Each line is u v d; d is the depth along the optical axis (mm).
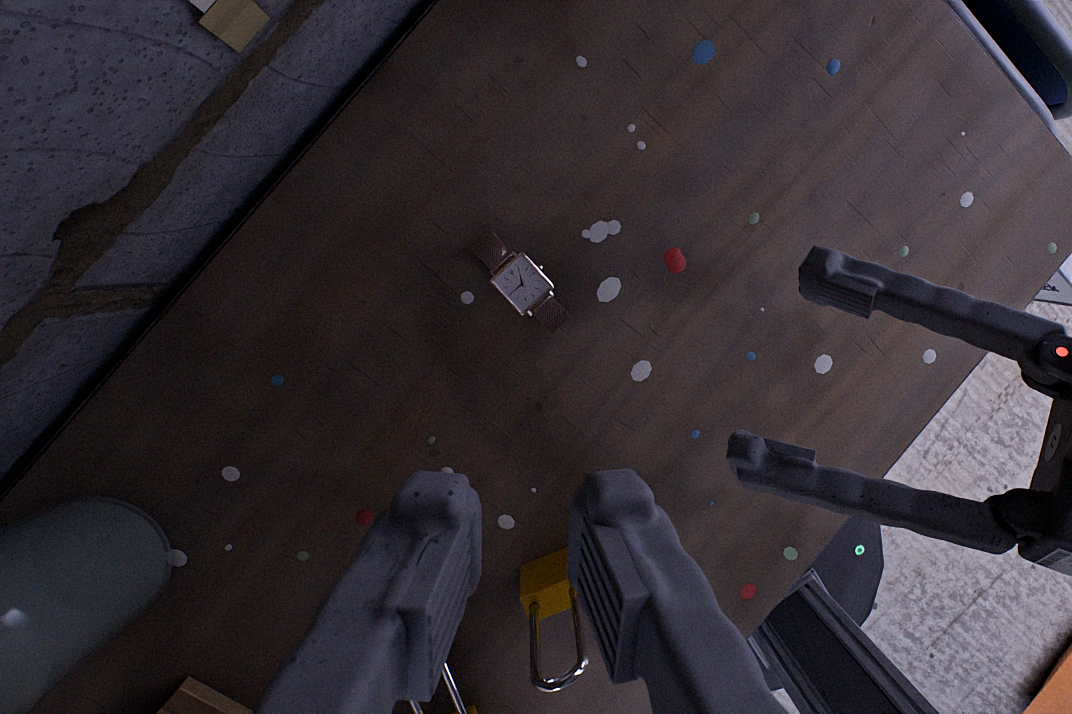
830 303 333
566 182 391
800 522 459
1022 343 283
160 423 366
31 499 358
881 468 466
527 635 429
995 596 1620
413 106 368
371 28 343
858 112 422
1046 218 463
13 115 193
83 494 363
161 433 366
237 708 393
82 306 302
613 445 422
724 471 441
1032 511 248
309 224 366
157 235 312
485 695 430
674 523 439
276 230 363
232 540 383
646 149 398
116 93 222
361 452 390
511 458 410
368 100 363
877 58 420
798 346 438
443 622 127
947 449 1527
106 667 379
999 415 1542
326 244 369
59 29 185
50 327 292
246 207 373
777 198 420
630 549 138
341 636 111
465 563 143
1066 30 1428
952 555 1575
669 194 405
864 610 1239
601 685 446
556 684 302
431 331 388
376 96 363
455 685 413
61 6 180
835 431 454
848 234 434
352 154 365
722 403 433
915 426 466
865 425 458
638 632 129
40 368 310
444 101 371
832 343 443
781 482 279
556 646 435
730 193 413
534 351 403
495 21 370
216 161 309
